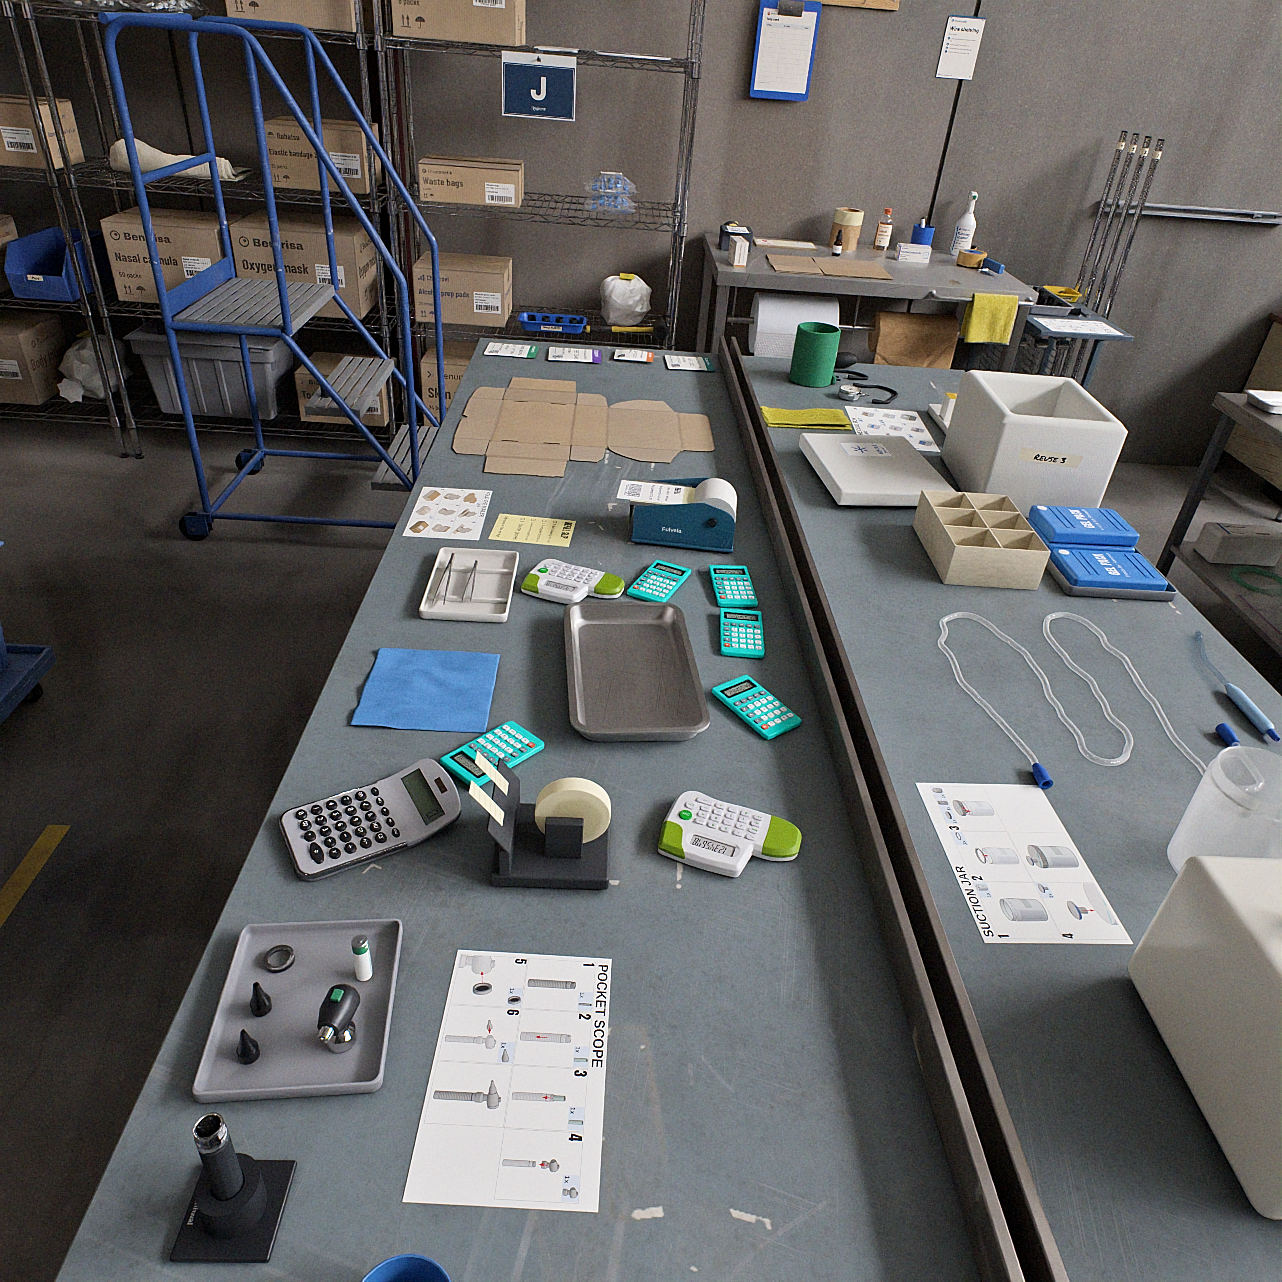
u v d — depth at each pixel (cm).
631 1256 69.1
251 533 331.2
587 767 113.5
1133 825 112.1
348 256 338.8
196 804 220.2
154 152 322.7
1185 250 399.0
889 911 93.6
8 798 217.6
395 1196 71.4
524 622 139.5
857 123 370.1
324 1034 76.7
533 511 170.7
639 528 161.3
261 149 257.2
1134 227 357.2
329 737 114.7
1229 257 401.0
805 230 391.7
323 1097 77.4
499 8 299.7
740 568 155.7
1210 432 445.1
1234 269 403.7
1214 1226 74.1
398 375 349.3
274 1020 82.5
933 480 185.2
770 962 91.7
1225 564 313.0
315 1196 71.0
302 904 93.5
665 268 399.1
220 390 366.1
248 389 351.3
